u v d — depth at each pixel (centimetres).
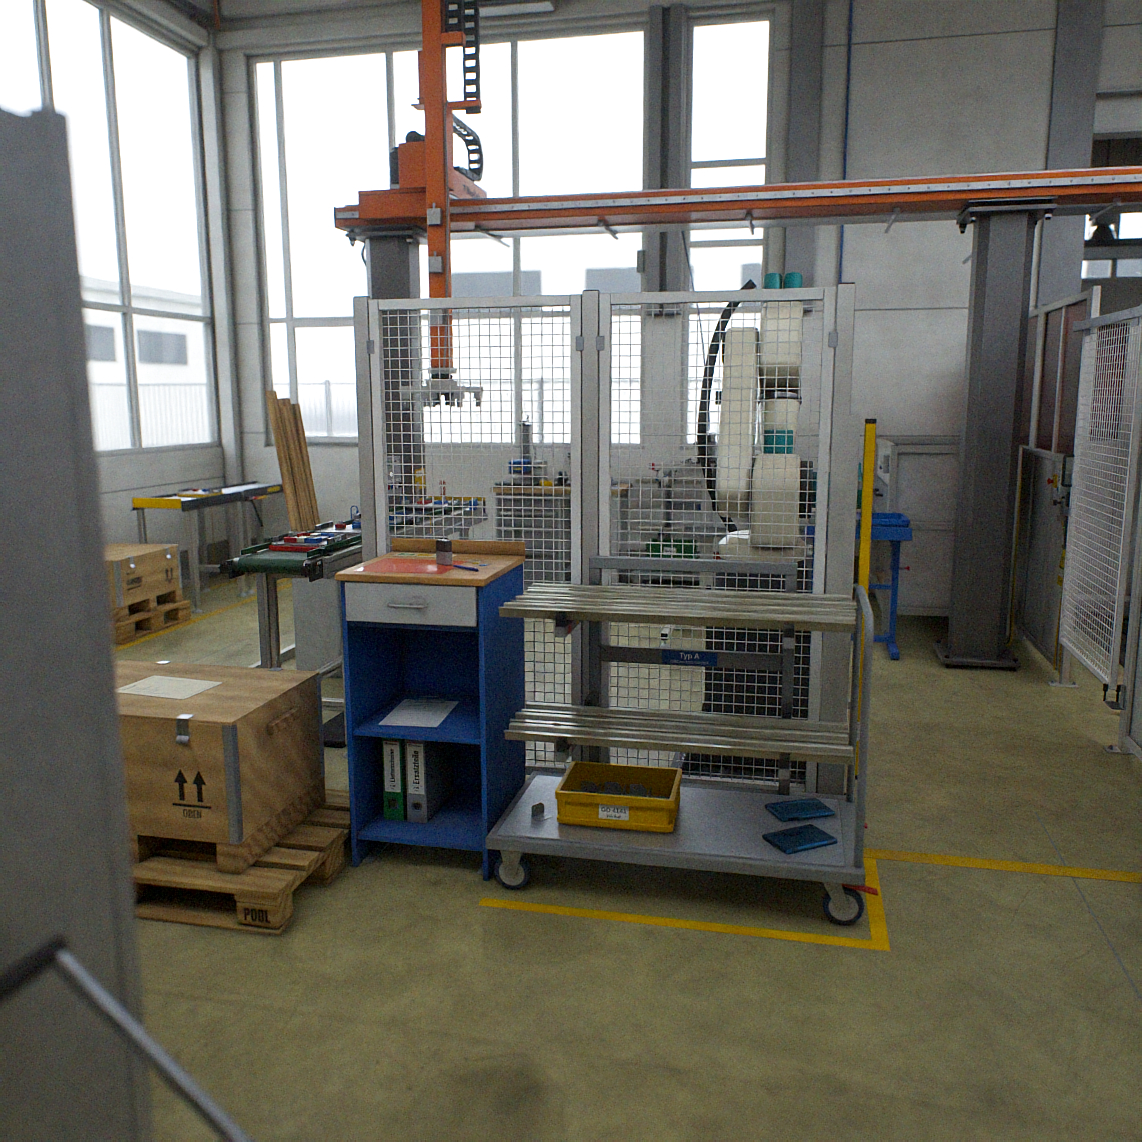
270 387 946.8
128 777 322.1
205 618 756.5
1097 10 739.5
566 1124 229.2
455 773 393.1
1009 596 660.8
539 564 847.9
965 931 311.0
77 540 139.1
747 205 590.5
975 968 290.9
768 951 300.2
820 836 327.4
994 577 602.1
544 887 339.9
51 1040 137.4
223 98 901.4
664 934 309.9
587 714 345.5
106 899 147.6
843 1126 228.2
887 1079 243.9
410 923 317.0
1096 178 546.6
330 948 302.8
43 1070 136.1
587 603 327.5
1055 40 751.2
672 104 806.0
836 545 358.8
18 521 128.4
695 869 352.4
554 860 359.7
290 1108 234.7
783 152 805.7
